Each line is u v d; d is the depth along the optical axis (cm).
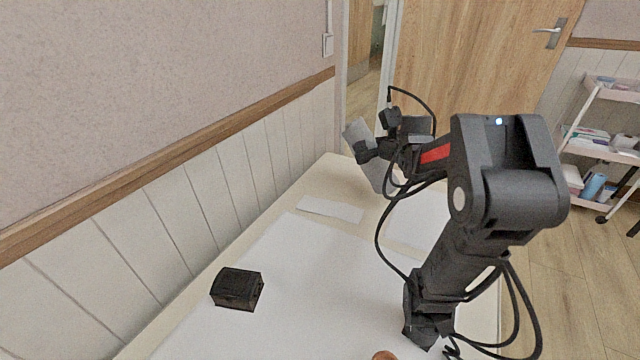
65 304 43.6
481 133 25.0
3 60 30.7
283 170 93.3
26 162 35.0
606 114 155.9
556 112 167.8
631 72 141.2
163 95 49.1
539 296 122.4
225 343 48.6
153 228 54.5
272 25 69.0
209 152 62.0
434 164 36.5
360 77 423.5
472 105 173.7
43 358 42.7
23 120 33.7
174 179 55.7
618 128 156.5
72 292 44.1
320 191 84.8
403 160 49.6
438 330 43.0
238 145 69.9
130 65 42.8
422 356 45.9
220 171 66.8
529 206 22.3
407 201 78.6
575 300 120.1
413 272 43.8
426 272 39.0
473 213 23.1
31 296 39.1
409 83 187.6
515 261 138.5
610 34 137.9
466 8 148.5
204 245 69.1
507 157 26.5
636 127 152.1
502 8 140.4
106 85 40.7
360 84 400.9
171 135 52.7
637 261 135.4
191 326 51.3
